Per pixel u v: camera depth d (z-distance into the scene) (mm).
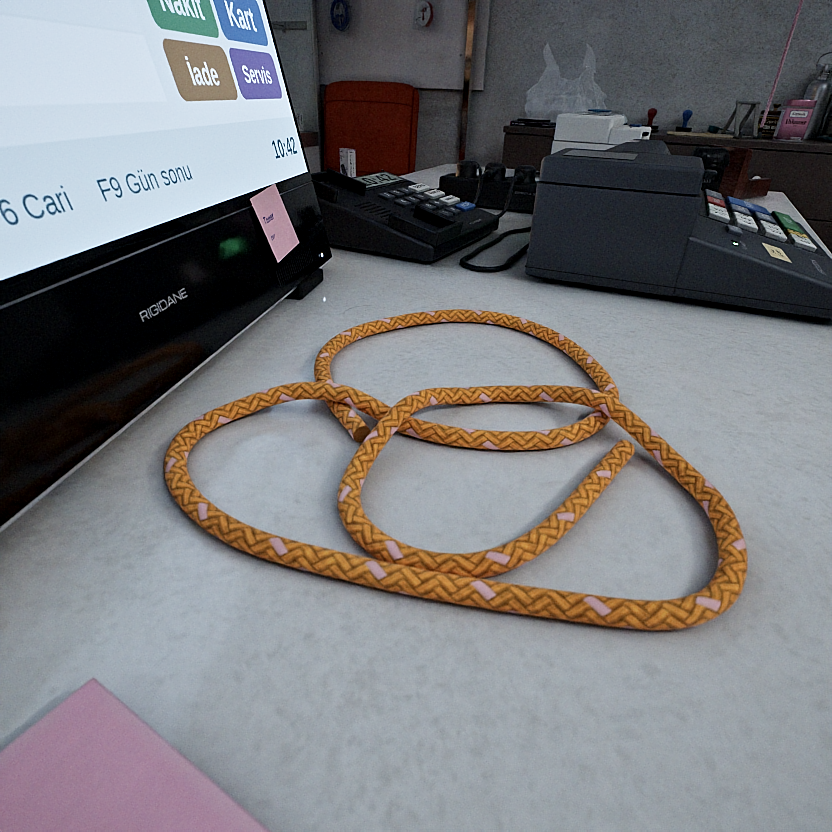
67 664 178
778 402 345
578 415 324
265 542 214
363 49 2389
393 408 286
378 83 2364
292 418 312
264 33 449
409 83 2373
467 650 186
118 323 276
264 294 419
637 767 156
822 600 210
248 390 338
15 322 223
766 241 532
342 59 2446
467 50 2195
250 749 157
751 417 328
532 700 172
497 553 212
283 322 436
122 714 154
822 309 457
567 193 494
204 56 365
